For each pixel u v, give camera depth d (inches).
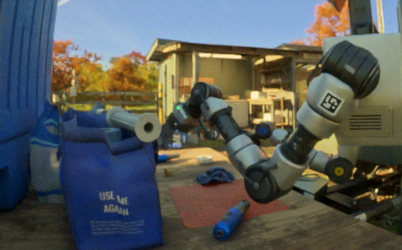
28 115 30.41
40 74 35.98
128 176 20.57
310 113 22.05
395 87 23.73
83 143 18.72
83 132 18.91
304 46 387.03
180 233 24.63
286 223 27.47
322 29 904.36
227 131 28.40
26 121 29.53
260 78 343.41
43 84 37.72
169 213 29.39
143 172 21.05
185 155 62.79
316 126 21.88
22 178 26.90
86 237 18.33
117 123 24.03
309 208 31.38
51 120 35.24
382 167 91.36
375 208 43.06
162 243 21.91
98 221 18.94
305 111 22.47
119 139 27.03
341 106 20.86
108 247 19.08
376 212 42.52
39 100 35.57
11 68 24.59
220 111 29.45
